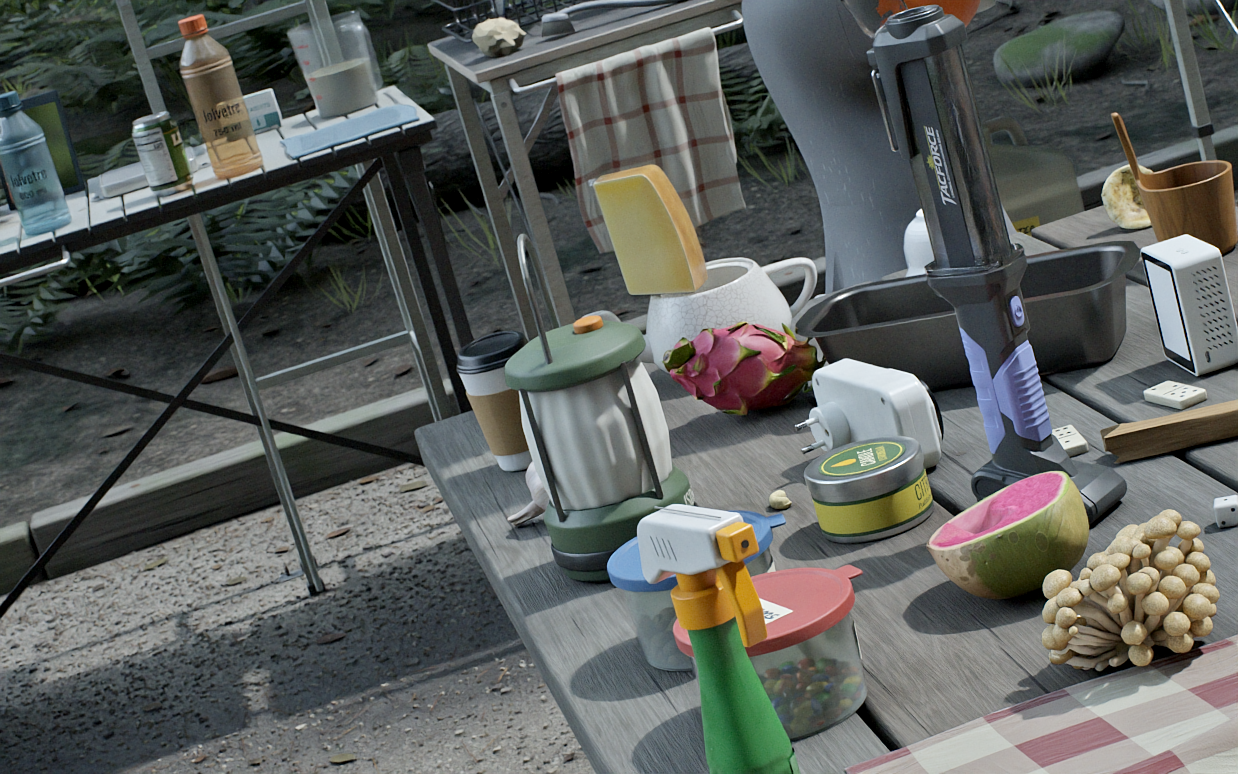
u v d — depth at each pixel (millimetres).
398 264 4437
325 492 5134
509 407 2174
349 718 3919
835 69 2613
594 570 1866
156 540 5100
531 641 1818
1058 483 1640
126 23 4264
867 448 1846
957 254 1708
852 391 1935
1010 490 1679
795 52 2607
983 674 1540
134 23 4267
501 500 2135
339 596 4489
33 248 3793
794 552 1827
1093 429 1902
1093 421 1919
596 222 3894
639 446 1853
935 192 1700
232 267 6600
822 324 2140
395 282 4593
